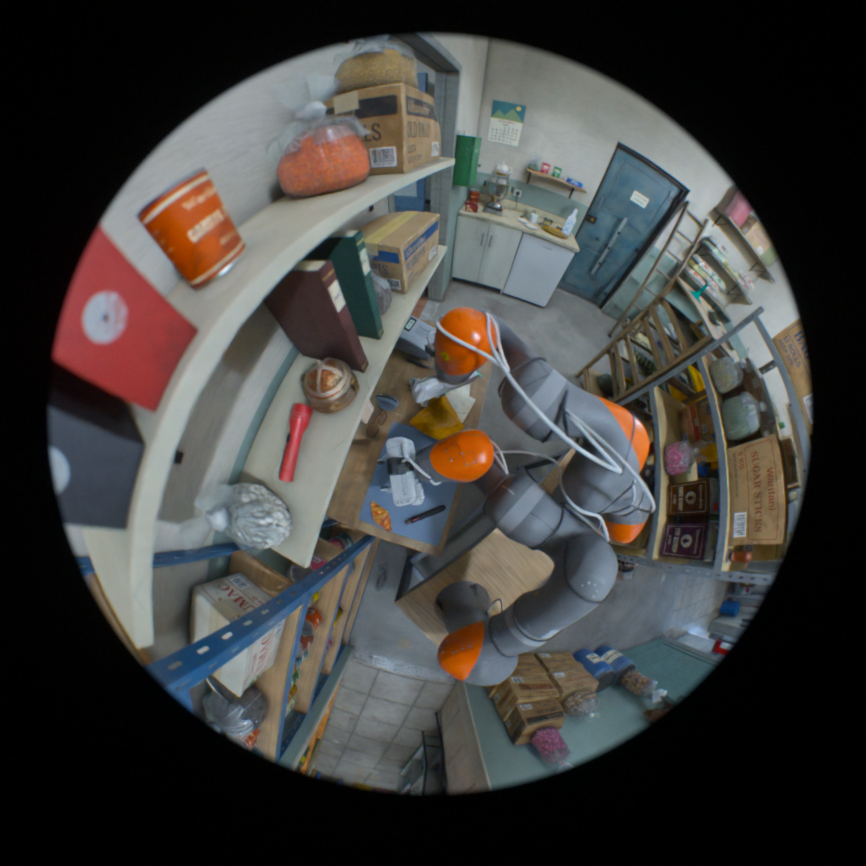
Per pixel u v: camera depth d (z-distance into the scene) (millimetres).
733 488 294
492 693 700
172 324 77
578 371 1948
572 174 1030
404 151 197
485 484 546
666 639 713
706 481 448
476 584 725
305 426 404
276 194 217
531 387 344
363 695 831
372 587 1260
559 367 1951
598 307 2387
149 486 66
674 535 519
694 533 419
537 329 2117
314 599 554
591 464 321
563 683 609
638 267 1518
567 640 1032
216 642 99
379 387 973
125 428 59
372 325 459
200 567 245
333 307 284
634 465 278
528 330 2103
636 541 753
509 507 392
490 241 1662
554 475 906
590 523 348
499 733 361
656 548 572
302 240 145
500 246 1704
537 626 280
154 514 68
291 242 138
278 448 408
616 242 1478
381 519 738
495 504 419
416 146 216
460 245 1832
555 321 2187
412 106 132
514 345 426
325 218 156
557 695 508
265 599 298
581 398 326
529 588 721
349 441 427
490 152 1119
